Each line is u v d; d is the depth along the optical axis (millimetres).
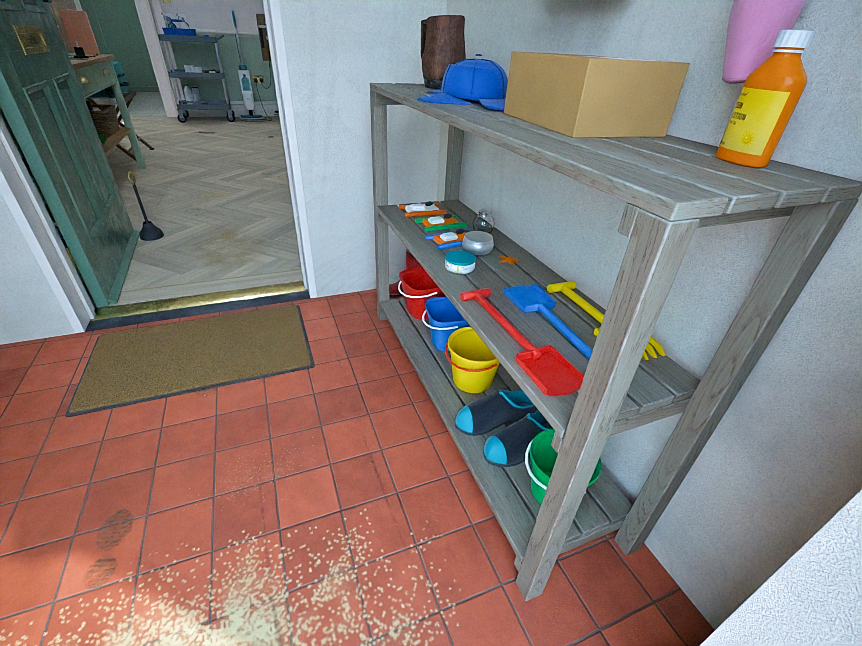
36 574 913
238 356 1528
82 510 1037
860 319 572
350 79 1499
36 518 1015
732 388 704
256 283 2002
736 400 753
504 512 976
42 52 1630
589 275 1049
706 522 857
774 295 605
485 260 1168
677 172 519
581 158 560
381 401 1393
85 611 860
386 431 1288
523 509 984
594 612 902
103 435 1227
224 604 882
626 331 506
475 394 1298
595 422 593
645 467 987
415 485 1138
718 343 766
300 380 1459
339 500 1091
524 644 848
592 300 1010
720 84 686
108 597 883
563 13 978
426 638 849
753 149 550
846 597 382
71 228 1581
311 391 1417
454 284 1045
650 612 907
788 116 524
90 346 1559
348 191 1712
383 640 842
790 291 596
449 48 1178
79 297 1639
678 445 807
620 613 902
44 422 1257
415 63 1548
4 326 1518
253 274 2074
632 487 1038
